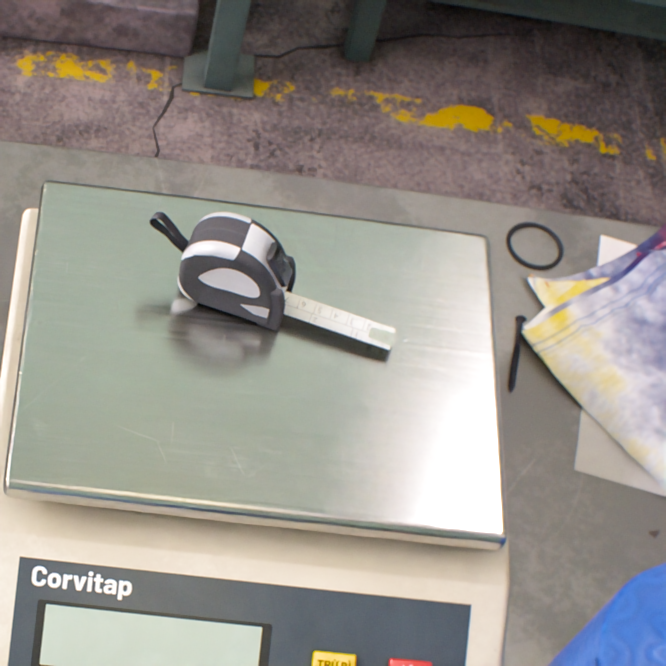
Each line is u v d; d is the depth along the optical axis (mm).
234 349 976
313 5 2459
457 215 1199
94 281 994
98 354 966
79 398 949
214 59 2288
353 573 940
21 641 929
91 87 2329
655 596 870
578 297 1156
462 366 984
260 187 1196
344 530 928
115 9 2304
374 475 939
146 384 958
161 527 945
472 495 937
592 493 1083
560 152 2346
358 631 936
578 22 2315
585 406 1115
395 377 976
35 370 957
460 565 947
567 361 1130
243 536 946
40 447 930
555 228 1202
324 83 2373
